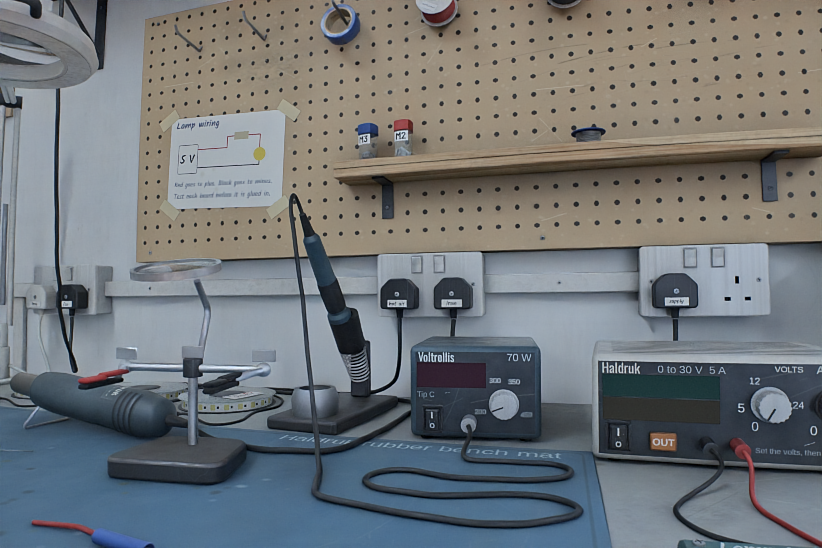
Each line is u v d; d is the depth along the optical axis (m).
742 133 0.586
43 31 0.481
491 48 0.726
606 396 0.436
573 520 0.316
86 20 0.974
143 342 0.900
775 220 0.621
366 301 0.791
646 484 0.382
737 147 0.587
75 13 0.902
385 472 0.408
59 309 0.740
